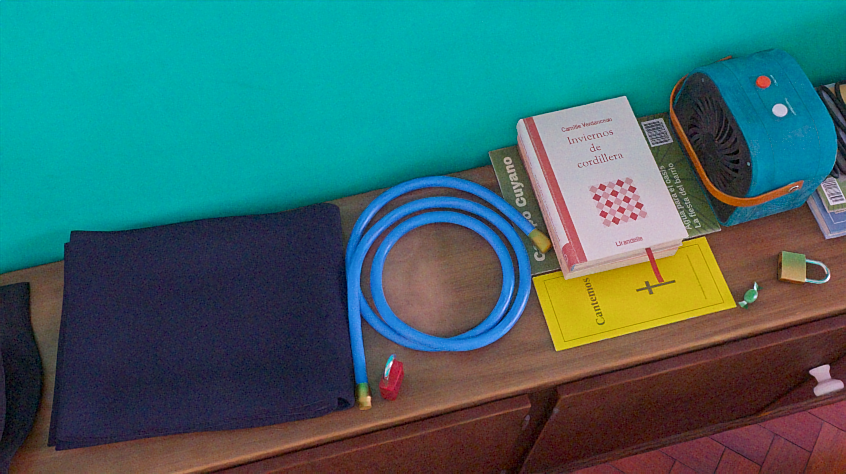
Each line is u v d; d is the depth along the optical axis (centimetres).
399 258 108.3
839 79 123.0
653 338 102.8
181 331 102.3
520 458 149.8
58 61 80.1
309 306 102.7
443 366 101.6
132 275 105.5
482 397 100.0
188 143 97.2
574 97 109.1
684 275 106.1
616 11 94.8
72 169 96.1
